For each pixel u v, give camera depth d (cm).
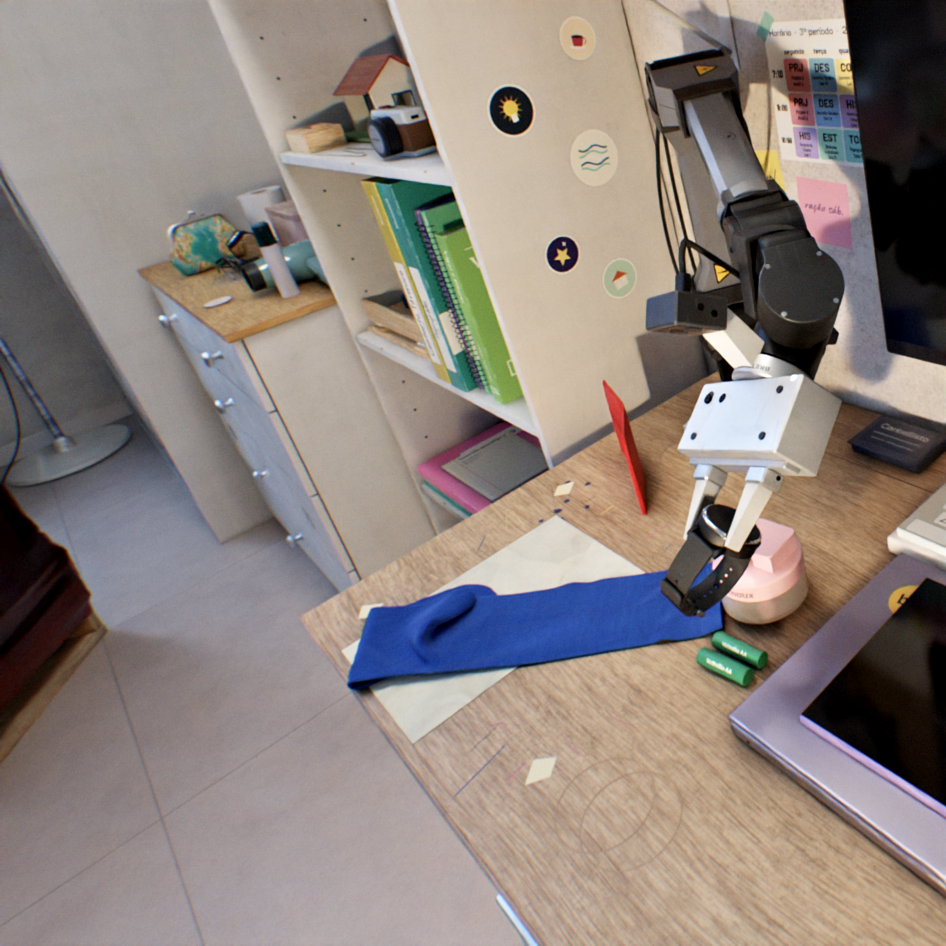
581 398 108.3
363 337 150.0
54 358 319.9
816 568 76.7
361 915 130.8
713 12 92.0
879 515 82.2
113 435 316.4
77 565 240.5
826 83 84.7
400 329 140.4
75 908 140.3
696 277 96.8
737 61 92.2
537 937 50.9
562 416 106.7
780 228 58.4
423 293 115.3
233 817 151.7
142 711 180.9
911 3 54.2
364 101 141.1
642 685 67.5
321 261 145.6
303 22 136.7
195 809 154.8
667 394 118.7
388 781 153.2
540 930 51.1
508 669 71.6
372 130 107.4
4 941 137.0
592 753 62.3
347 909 132.1
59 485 291.1
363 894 133.9
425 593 83.1
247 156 224.5
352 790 152.7
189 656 195.1
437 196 112.9
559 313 103.6
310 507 167.6
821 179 91.1
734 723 60.4
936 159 58.0
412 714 68.8
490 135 93.0
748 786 57.6
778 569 69.7
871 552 77.5
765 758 59.4
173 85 210.3
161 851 147.7
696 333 57.9
